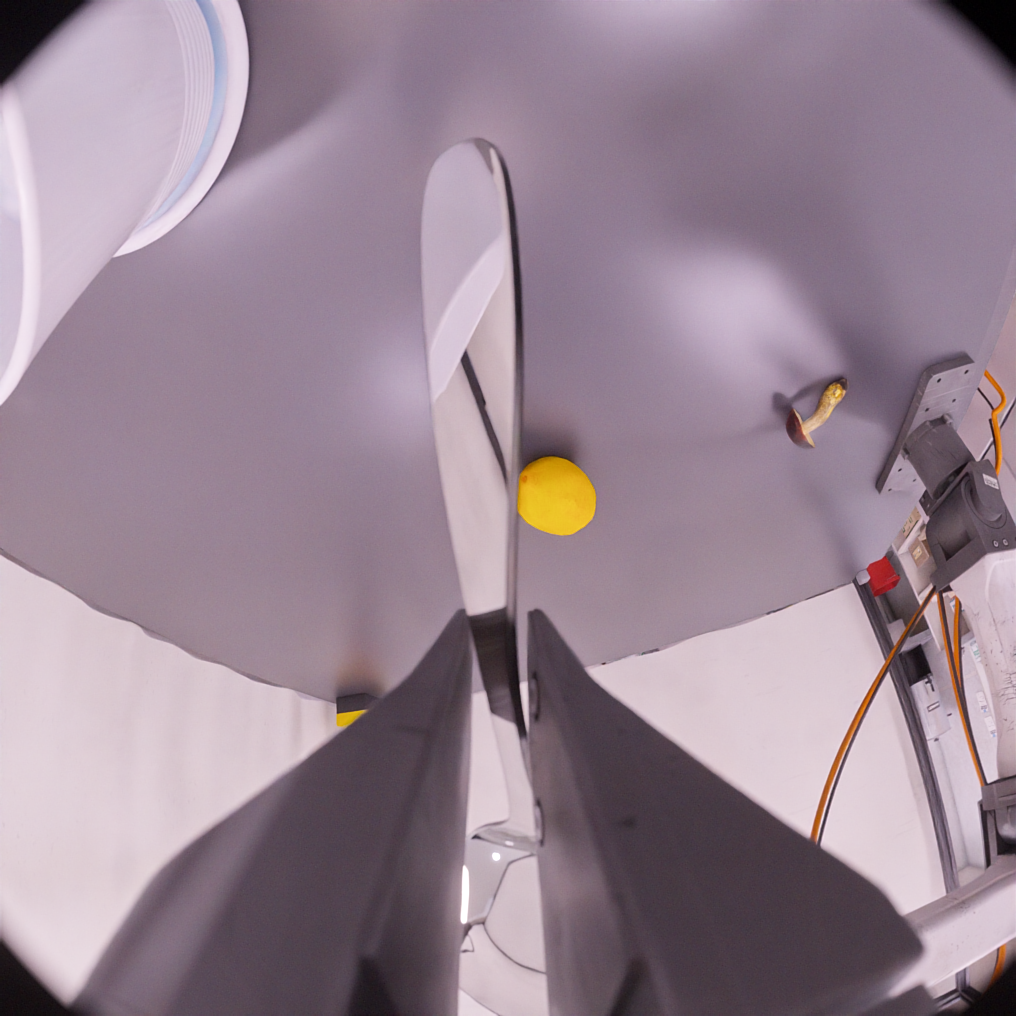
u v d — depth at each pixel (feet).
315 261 0.683
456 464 0.261
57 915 0.744
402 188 0.612
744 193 0.659
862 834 1.714
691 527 1.556
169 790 1.506
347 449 1.052
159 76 0.259
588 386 1.003
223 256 0.631
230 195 0.552
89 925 0.836
